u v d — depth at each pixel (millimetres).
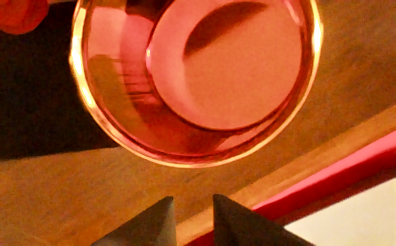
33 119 354
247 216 95
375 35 294
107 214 347
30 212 361
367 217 913
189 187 330
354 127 301
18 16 310
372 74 296
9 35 353
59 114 349
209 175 326
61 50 344
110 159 342
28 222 363
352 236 923
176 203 333
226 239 95
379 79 295
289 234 86
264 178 317
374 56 295
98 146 344
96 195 347
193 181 329
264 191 319
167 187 334
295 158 312
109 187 344
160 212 100
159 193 336
